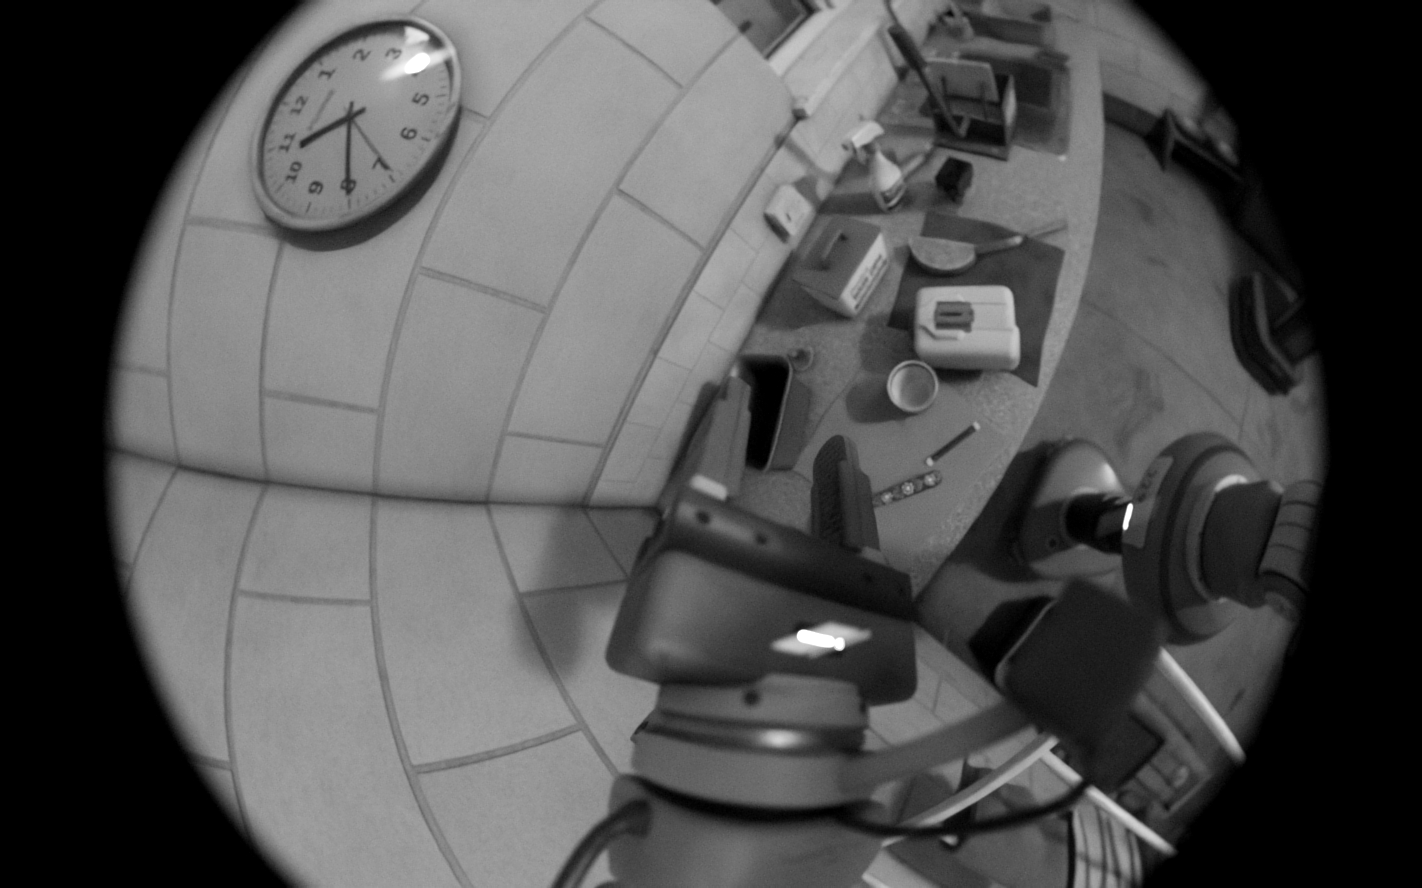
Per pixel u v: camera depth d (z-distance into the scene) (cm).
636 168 43.0
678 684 7.6
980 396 47.7
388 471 41.5
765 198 60.1
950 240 51.0
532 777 22.7
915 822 13.7
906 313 56.8
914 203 55.6
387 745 15.3
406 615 30.0
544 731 28.9
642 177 44.6
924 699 63.7
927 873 18.2
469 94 21.0
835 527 14.5
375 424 37.0
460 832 12.3
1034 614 81.1
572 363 56.8
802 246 72.7
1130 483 69.6
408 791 12.7
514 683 32.5
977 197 46.5
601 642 46.3
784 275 75.1
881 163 47.7
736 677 6.9
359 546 31.9
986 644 99.6
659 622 6.9
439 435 46.1
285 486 26.4
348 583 26.5
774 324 75.5
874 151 45.0
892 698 8.1
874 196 57.0
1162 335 56.9
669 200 50.0
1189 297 41.4
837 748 5.9
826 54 44.1
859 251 52.4
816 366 68.1
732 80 39.6
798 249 73.3
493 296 41.6
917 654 83.2
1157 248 49.9
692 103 39.8
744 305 74.0
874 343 60.7
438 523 46.6
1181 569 14.6
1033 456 100.0
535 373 53.1
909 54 22.7
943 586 116.6
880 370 59.5
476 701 27.2
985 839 9.7
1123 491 59.6
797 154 57.0
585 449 68.8
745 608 8.0
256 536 17.4
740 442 13.4
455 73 15.9
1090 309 82.1
